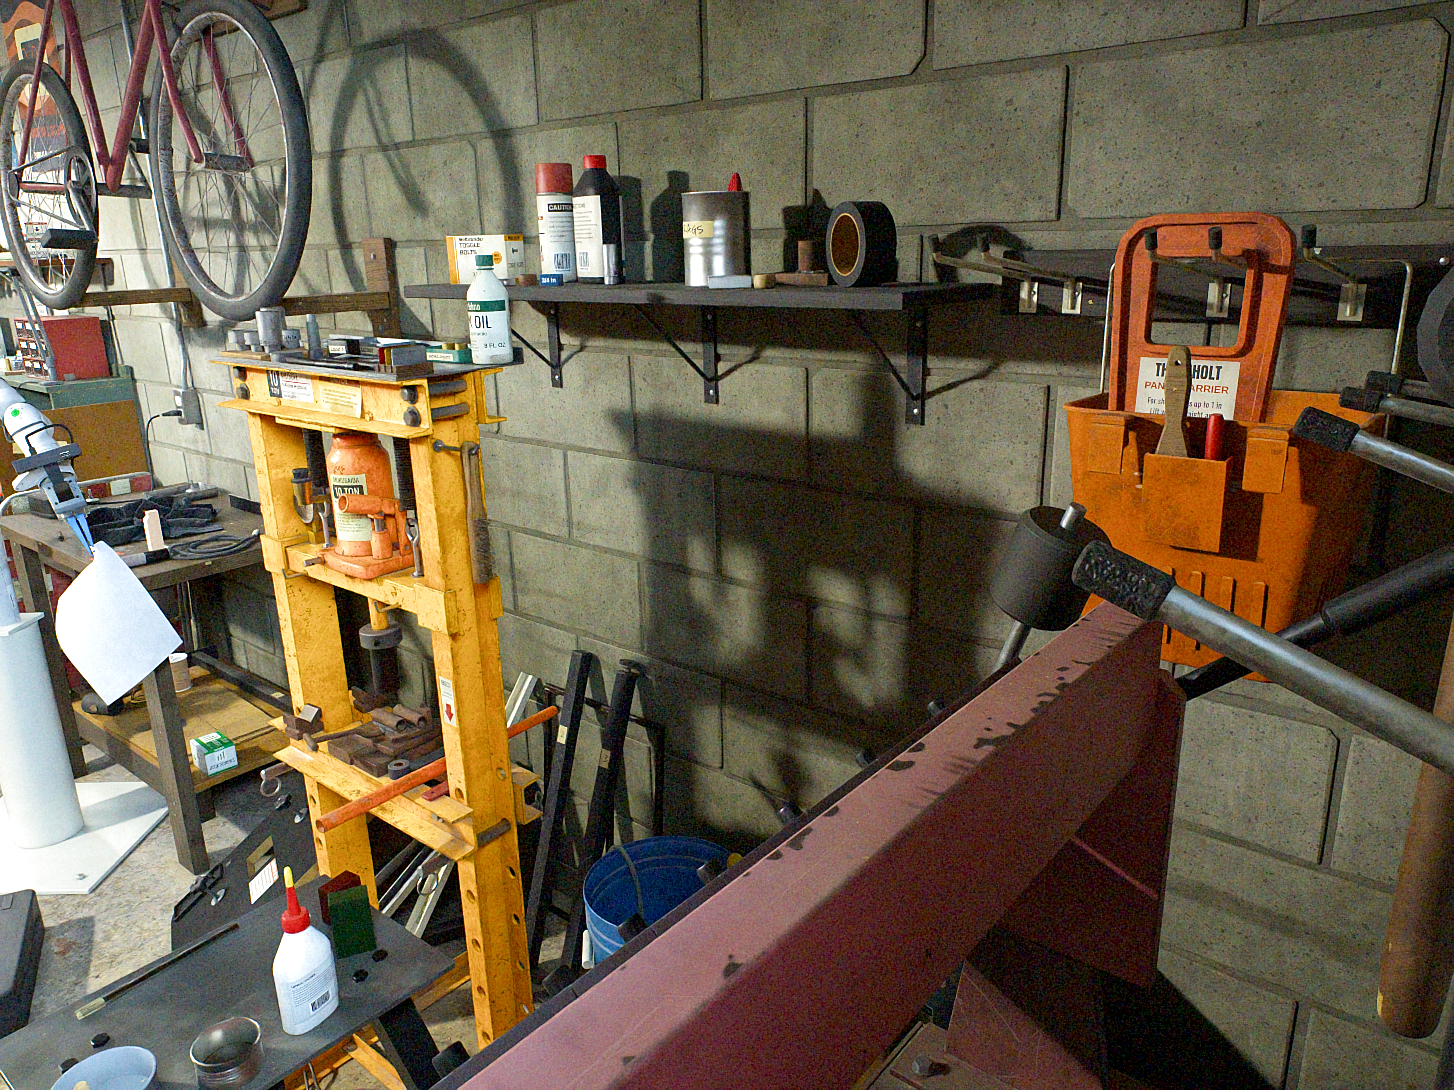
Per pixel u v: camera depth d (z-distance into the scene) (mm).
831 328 1618
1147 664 708
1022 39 1330
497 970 1717
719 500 1863
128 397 3376
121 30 2883
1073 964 844
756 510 1806
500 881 1690
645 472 1960
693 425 1854
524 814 1627
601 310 1935
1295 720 1315
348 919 918
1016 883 576
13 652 2576
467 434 1471
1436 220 1103
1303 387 1218
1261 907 1397
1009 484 1487
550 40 1856
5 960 2124
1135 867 788
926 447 1560
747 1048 381
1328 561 1036
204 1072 777
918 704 1682
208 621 3338
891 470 1609
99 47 2992
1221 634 127
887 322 1552
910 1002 489
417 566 1566
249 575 3183
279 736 2800
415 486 1445
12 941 2183
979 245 1129
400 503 1534
